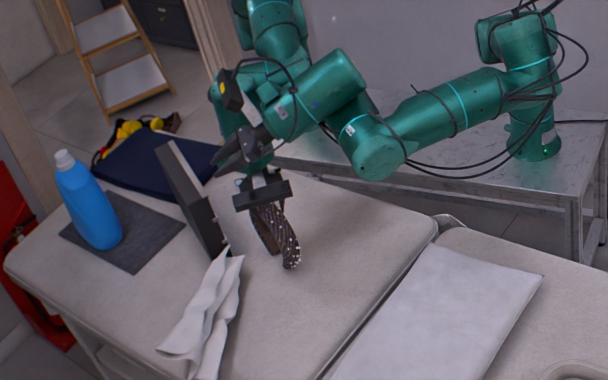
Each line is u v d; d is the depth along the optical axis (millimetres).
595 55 2508
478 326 1542
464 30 2707
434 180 2163
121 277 1828
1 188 2269
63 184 1752
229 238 1901
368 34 2950
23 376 2404
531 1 1894
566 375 1549
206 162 2117
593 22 2424
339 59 1394
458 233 1857
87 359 2449
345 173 2257
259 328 1673
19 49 3998
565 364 1543
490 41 1819
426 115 1462
